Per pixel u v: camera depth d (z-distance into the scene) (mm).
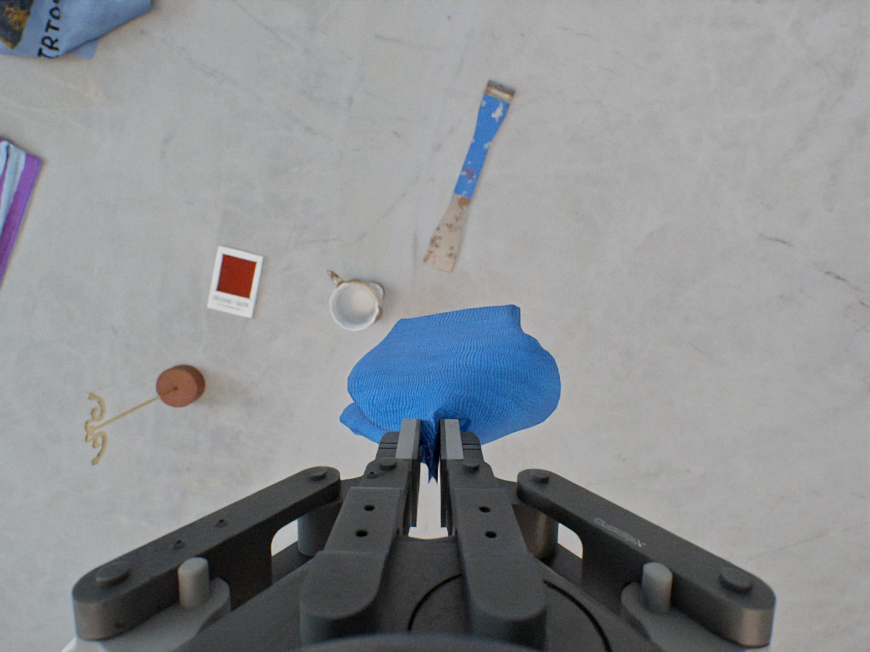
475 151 614
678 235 635
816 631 722
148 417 666
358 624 70
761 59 604
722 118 614
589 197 627
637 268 641
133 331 648
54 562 697
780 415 673
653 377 663
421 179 622
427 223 630
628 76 605
